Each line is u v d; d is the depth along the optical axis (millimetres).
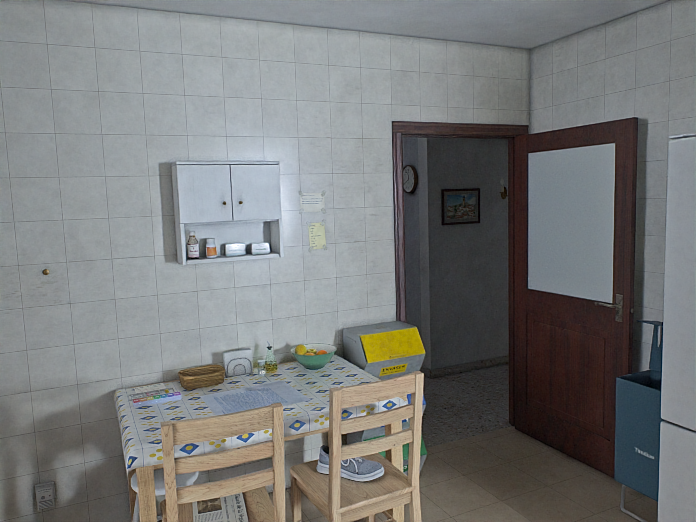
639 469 2838
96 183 2733
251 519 2166
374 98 3326
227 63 2948
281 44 3062
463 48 3560
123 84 2746
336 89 3220
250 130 3030
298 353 3051
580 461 3483
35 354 2684
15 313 2634
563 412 3584
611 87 3244
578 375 3449
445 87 3528
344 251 3328
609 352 3238
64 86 2640
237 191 2865
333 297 3324
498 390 4819
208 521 2149
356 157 3309
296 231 3190
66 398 2758
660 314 3079
